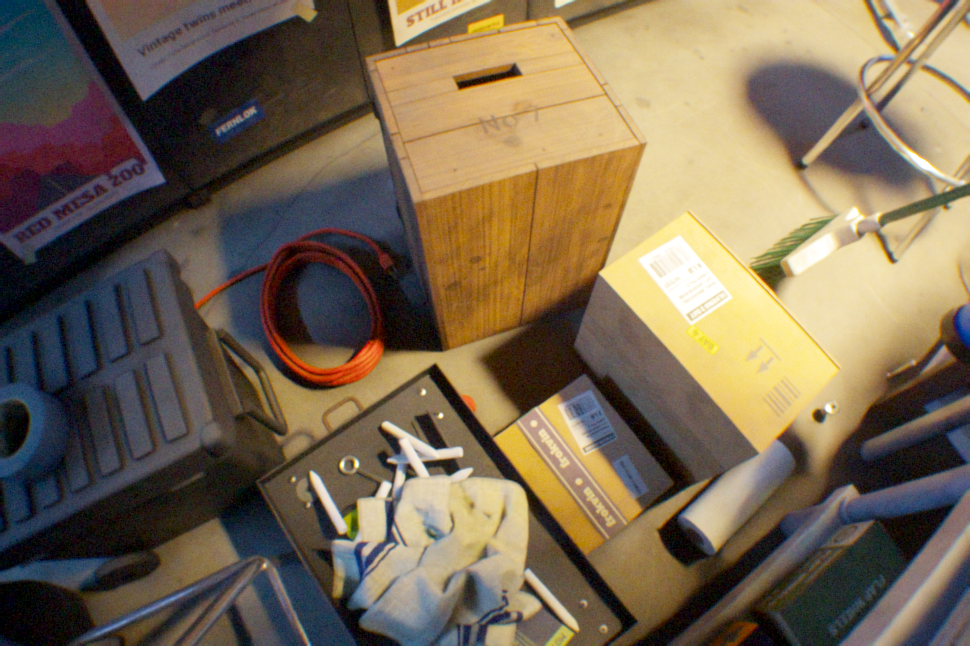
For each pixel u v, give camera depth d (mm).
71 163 881
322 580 750
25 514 521
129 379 602
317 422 997
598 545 823
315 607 852
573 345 1073
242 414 728
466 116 704
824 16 1621
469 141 685
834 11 1643
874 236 1208
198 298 1105
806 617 597
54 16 670
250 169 1243
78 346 619
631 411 986
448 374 1043
